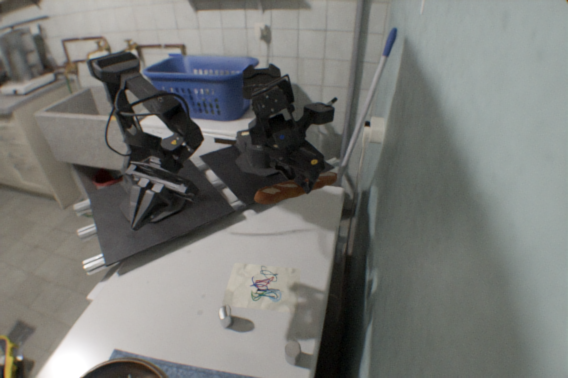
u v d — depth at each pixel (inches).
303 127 20.40
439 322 9.52
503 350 5.53
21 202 92.51
